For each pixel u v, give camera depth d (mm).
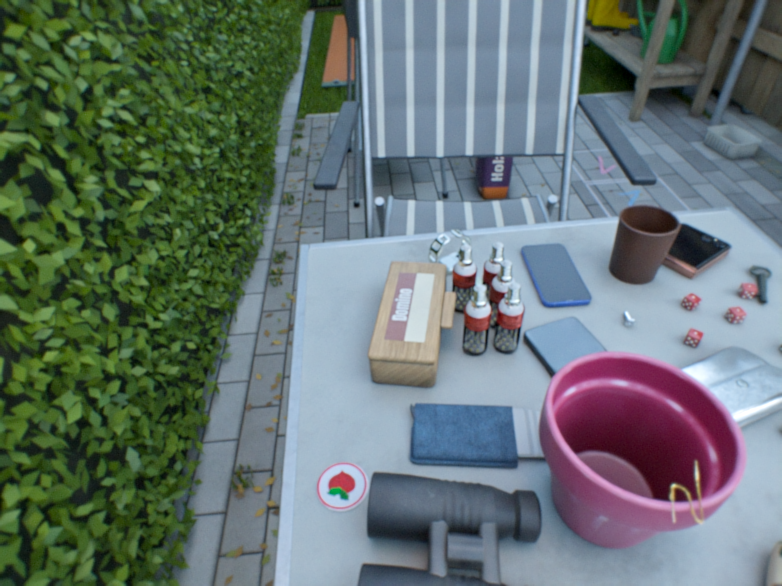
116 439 875
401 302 605
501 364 591
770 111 2456
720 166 2319
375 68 1235
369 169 1302
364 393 568
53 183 735
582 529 425
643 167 937
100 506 804
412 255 755
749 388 524
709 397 397
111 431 868
